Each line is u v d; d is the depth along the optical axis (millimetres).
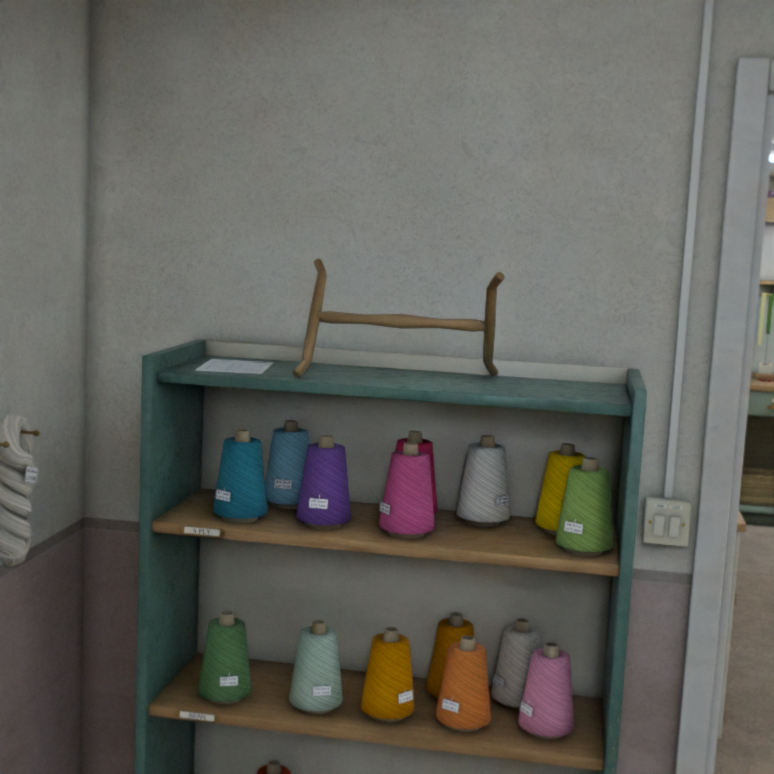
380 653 2208
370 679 2221
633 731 2423
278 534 2160
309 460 2187
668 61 2238
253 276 2433
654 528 2322
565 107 2282
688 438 2325
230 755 2547
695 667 2369
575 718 2281
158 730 2321
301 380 2138
